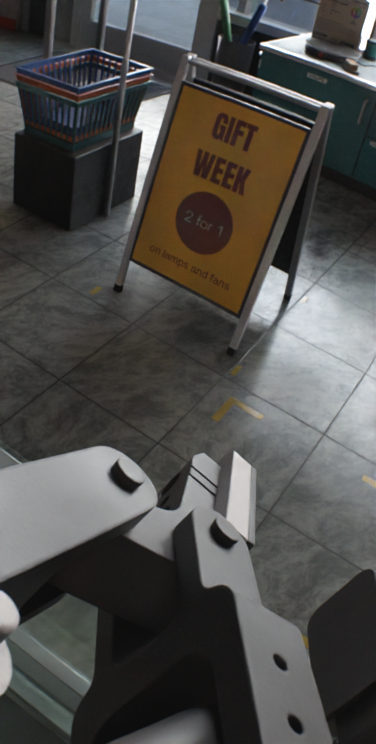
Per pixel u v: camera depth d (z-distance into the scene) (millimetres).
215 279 1857
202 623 75
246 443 1674
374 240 2623
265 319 2081
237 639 67
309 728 60
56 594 89
